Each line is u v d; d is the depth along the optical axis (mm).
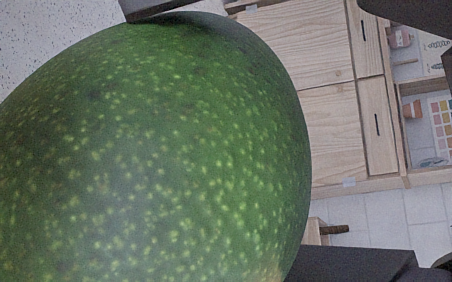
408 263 143
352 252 154
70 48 130
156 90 113
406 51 3739
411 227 3493
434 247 3434
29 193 105
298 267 156
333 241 3597
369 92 3390
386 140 3302
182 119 110
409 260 144
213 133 112
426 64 3685
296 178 125
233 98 119
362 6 95
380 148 3301
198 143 110
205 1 3478
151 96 112
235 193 111
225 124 114
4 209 106
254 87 125
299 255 161
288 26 3619
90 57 120
